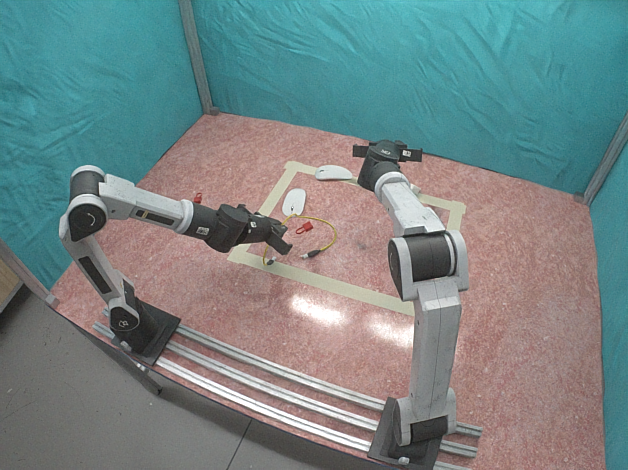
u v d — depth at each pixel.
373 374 0.767
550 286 0.872
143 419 1.427
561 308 0.828
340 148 1.245
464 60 0.938
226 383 0.763
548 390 0.700
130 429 1.394
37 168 0.797
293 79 1.199
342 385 0.755
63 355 1.607
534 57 0.838
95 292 0.915
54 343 1.647
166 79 1.164
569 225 0.999
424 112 1.113
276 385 0.759
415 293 0.465
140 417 1.432
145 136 1.154
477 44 0.886
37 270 0.866
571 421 0.647
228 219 0.660
